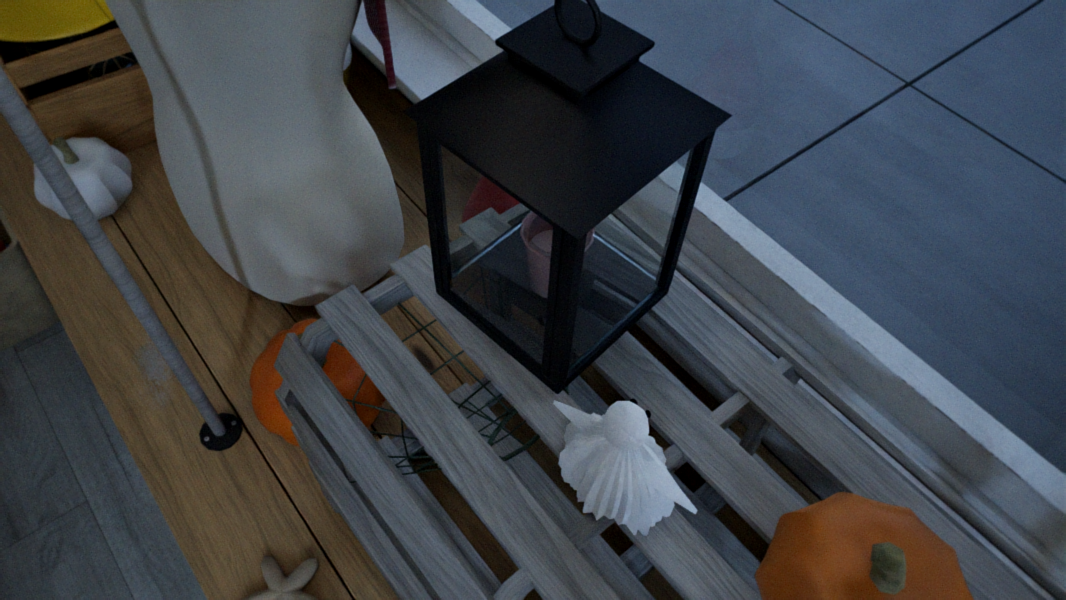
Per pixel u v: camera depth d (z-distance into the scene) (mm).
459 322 680
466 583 568
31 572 1295
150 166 1237
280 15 730
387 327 674
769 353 944
